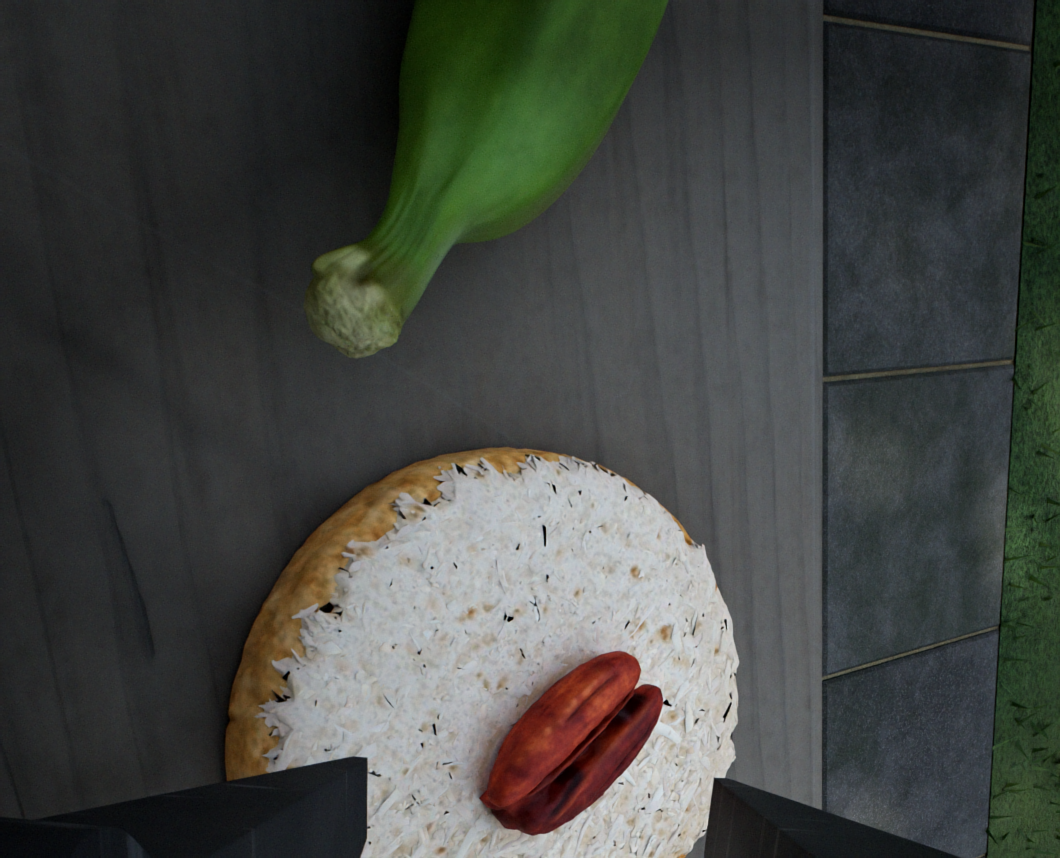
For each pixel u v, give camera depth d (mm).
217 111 139
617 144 172
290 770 135
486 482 160
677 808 195
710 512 200
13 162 128
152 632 149
